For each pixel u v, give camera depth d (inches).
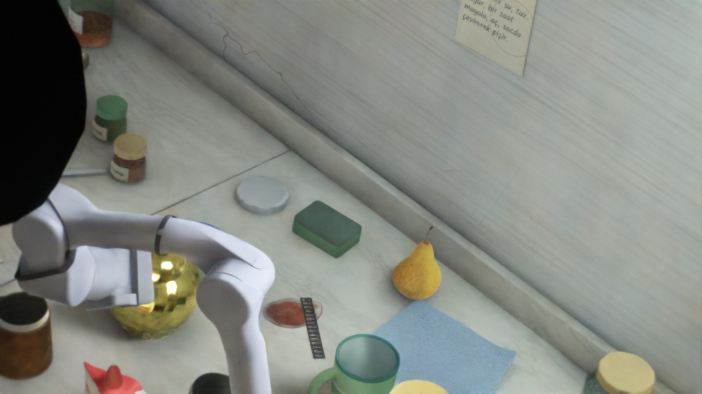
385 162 99.97
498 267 95.17
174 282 87.25
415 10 92.84
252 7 103.84
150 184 100.16
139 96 107.30
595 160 87.00
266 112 105.54
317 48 100.61
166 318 87.48
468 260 96.40
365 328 92.74
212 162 102.84
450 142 94.92
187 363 88.40
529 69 88.02
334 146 102.20
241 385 69.53
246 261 66.68
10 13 13.12
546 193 90.68
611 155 86.02
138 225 66.91
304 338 91.33
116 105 101.80
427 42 93.12
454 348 92.38
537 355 93.10
